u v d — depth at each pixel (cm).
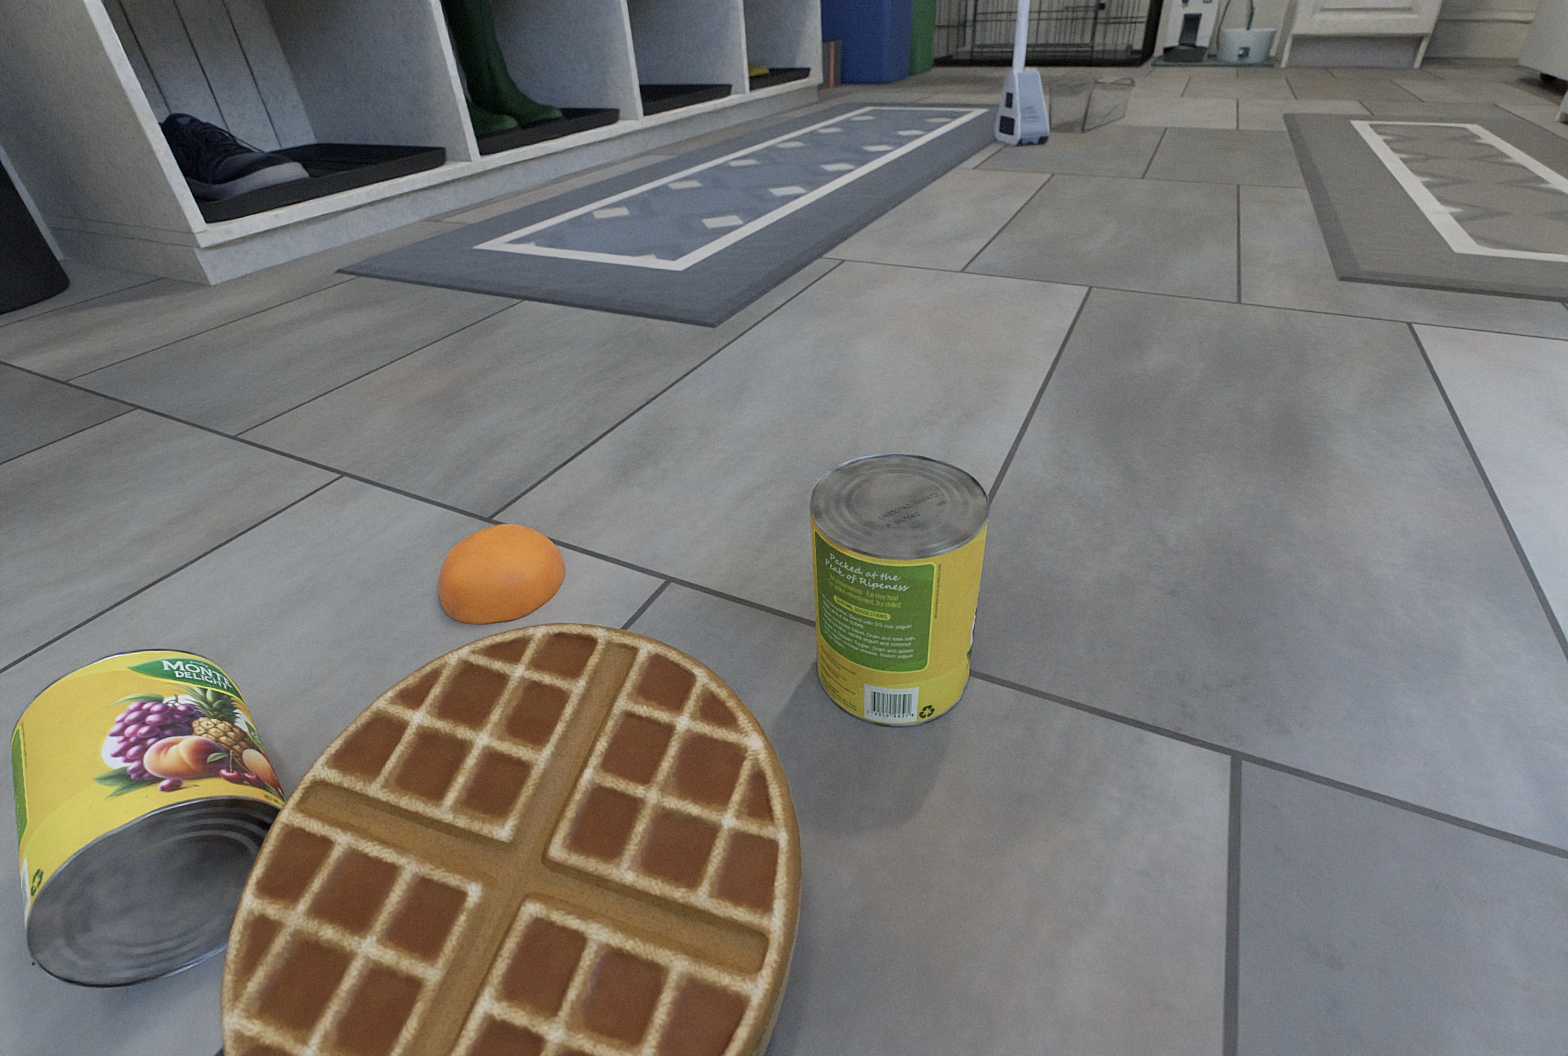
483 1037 19.9
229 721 28.6
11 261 91.2
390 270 96.3
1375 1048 22.6
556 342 74.3
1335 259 85.2
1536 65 209.2
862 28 266.7
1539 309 71.3
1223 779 30.7
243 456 57.7
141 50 115.4
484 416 61.5
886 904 27.2
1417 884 26.7
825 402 60.9
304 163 132.8
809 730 33.9
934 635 30.8
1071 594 40.6
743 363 68.0
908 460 33.9
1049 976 24.9
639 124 162.5
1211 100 205.1
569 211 118.8
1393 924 25.6
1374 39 264.6
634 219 112.1
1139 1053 22.9
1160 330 70.5
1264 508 46.3
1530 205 100.1
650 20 197.8
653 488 51.3
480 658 26.9
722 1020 20.0
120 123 87.1
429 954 21.1
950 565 28.9
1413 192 108.1
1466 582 39.9
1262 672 35.4
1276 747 31.9
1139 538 44.4
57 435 62.2
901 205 115.4
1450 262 81.5
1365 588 39.9
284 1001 20.6
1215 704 34.0
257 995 20.6
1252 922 25.9
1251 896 26.7
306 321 83.4
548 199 127.2
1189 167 131.6
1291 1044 22.8
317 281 96.3
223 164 104.0
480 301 86.1
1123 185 121.5
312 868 22.7
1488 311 71.4
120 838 22.7
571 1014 20.0
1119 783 30.9
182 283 98.7
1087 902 26.9
